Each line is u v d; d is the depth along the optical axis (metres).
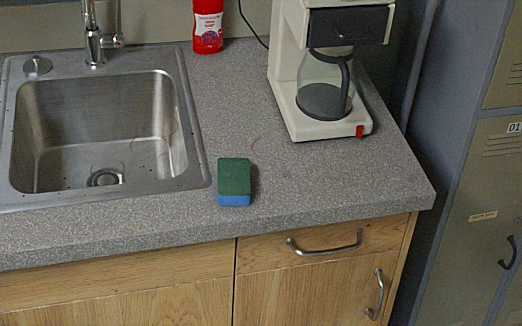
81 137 1.561
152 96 1.552
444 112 1.591
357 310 1.528
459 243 1.741
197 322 1.399
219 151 1.328
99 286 1.256
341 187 1.280
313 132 1.350
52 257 1.125
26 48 1.525
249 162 1.311
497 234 1.762
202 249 1.270
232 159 1.263
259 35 1.669
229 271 1.328
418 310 1.885
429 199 1.296
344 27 1.220
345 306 1.506
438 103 1.617
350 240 1.370
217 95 1.468
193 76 1.515
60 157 1.533
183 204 1.210
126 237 1.143
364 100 1.502
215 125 1.389
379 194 1.274
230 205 1.214
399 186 1.296
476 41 1.425
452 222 1.680
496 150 1.559
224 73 1.535
